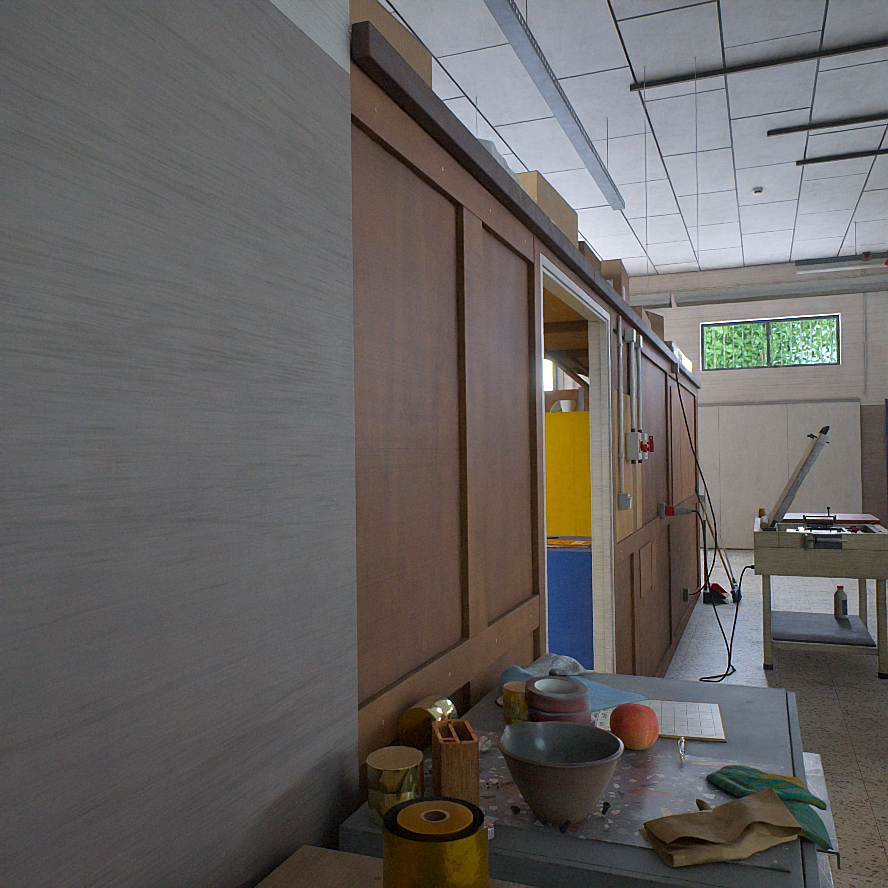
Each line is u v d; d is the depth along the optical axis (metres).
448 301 1.764
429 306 1.662
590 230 9.806
